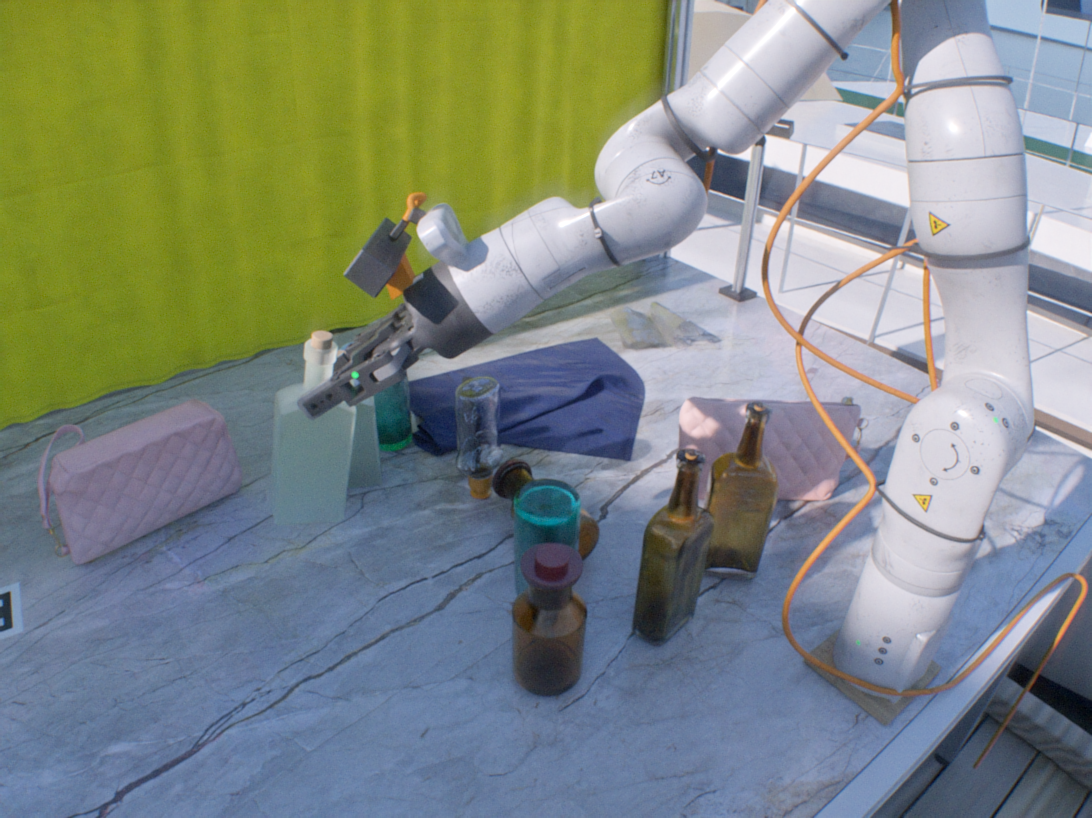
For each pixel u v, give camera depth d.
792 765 0.642
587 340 1.361
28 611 0.752
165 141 1.035
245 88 1.077
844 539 0.913
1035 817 1.312
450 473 1.010
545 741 0.664
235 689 0.693
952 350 0.601
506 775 0.632
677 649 0.762
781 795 0.616
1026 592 0.831
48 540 0.854
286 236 1.221
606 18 1.406
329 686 0.705
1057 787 1.367
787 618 0.685
